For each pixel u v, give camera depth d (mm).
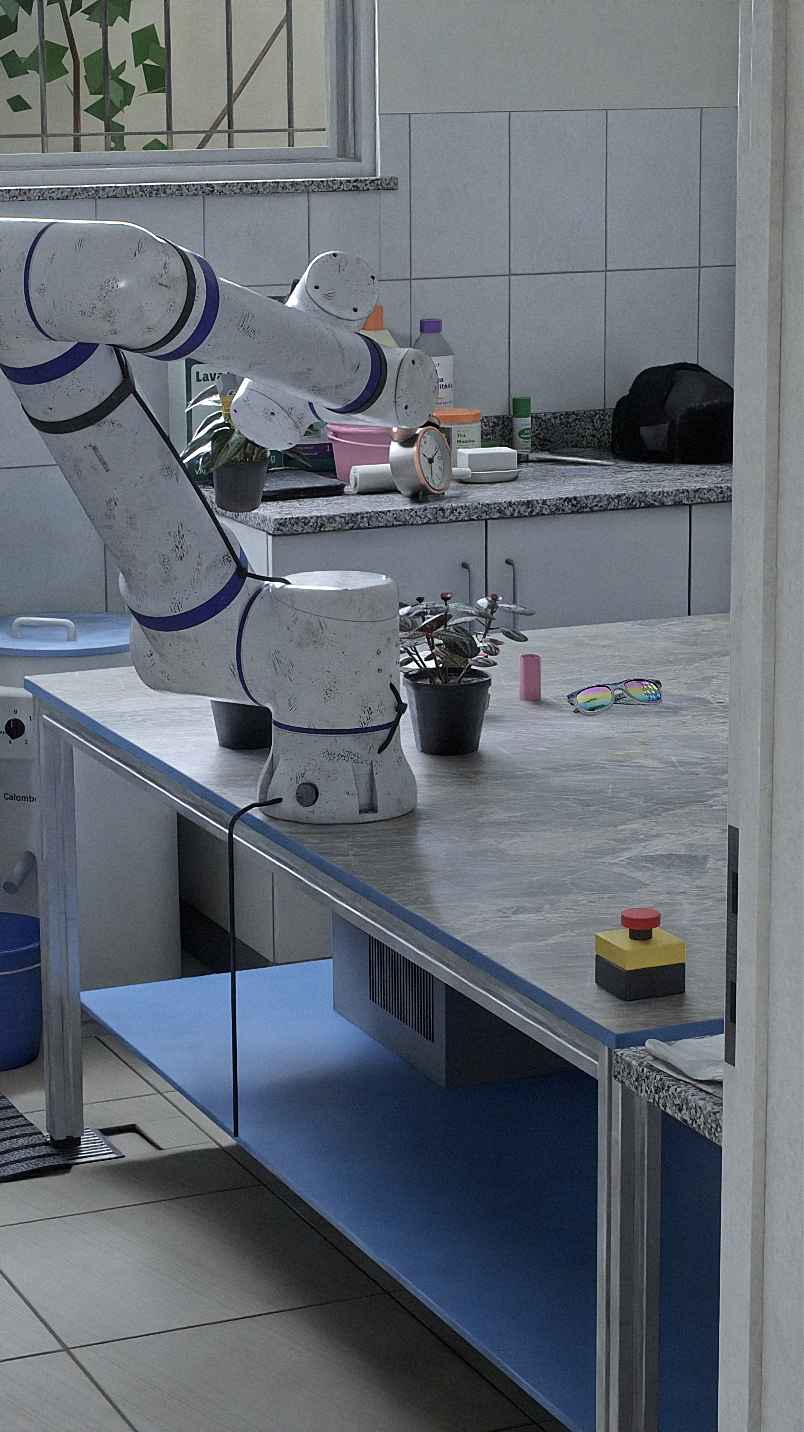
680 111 6128
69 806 4807
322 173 5873
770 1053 2377
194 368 5697
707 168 6174
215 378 5719
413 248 5958
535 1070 4516
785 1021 2352
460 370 6045
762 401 2276
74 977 4864
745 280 2306
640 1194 3171
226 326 3662
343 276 4107
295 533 5353
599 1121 3174
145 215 5735
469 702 4247
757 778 2332
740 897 2372
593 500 5564
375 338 5853
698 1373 3528
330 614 3870
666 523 5660
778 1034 2363
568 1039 3240
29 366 3641
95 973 5516
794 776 2307
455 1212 4006
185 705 4588
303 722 3908
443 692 4230
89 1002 4870
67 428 3706
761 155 2246
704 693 4646
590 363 6153
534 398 6119
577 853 3766
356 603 3873
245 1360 4147
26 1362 4148
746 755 2344
